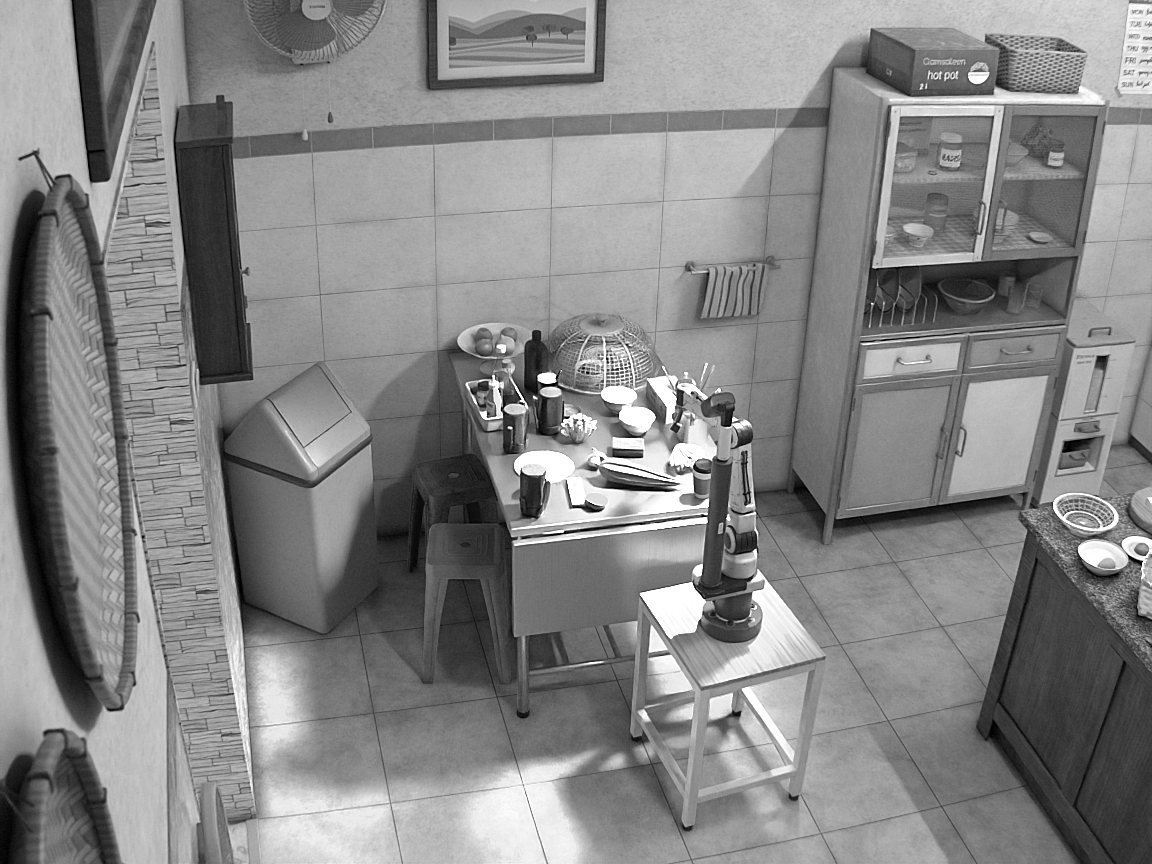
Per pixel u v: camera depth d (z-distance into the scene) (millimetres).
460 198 4360
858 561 4860
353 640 4386
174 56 3295
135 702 1476
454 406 4735
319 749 3919
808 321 4908
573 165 4401
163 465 3039
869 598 4661
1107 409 4999
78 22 1413
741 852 3603
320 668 4252
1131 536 3541
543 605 3778
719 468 3272
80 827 955
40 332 954
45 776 761
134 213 2733
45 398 942
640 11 4197
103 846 975
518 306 4606
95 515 1331
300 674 4221
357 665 4274
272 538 4290
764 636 3585
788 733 4042
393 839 3612
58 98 1286
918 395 4703
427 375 4649
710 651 3525
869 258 4387
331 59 3960
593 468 3963
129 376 2910
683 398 3524
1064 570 3467
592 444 4085
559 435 4127
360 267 4390
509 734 4015
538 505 3714
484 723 4055
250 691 4135
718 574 3435
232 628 3755
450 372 4665
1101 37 4643
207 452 3472
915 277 4667
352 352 4534
